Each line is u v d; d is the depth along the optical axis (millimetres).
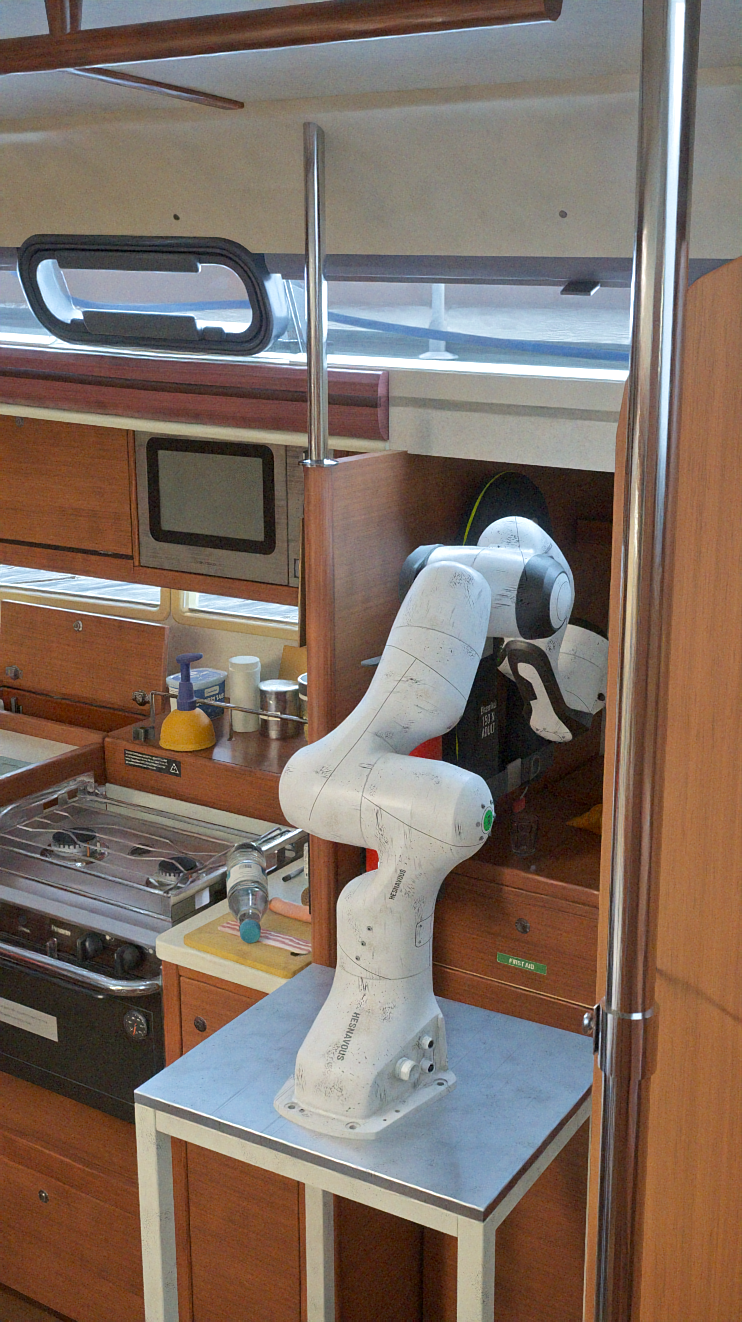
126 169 2123
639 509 881
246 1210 2333
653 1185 1129
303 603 2063
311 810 1656
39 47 1257
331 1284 2124
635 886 938
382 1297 2435
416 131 1827
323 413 1971
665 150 829
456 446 2110
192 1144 2370
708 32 1396
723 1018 1066
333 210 2011
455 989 2355
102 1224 2537
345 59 1585
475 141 1804
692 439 988
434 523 2245
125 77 1714
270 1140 1615
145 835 2712
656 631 898
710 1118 1089
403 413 2145
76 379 2426
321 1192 2067
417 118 1802
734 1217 1096
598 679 2162
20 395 2506
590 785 2688
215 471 2905
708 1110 1089
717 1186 1098
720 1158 1092
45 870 2682
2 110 2028
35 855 2582
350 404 2155
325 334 1950
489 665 2307
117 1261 2535
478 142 1804
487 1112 1660
